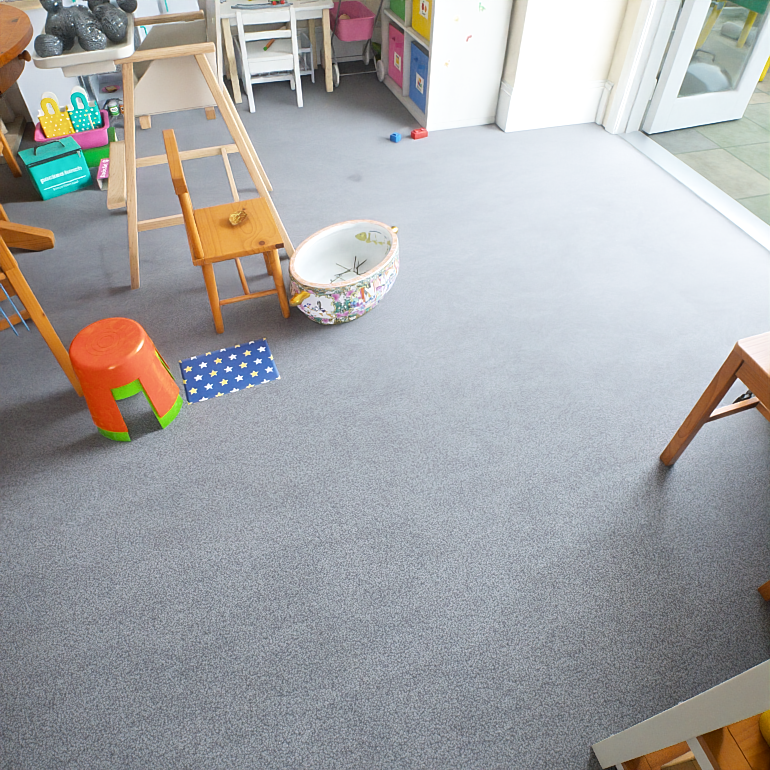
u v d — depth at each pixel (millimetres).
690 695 1098
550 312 1883
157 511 1367
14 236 2017
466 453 1496
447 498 1405
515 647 1165
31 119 2881
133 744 1030
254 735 1048
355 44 3423
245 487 1418
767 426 1567
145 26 2752
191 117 2901
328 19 2856
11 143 2630
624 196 2409
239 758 1021
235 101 3016
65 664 1123
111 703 1077
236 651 1152
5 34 1564
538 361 1728
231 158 2590
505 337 1798
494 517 1370
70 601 1212
